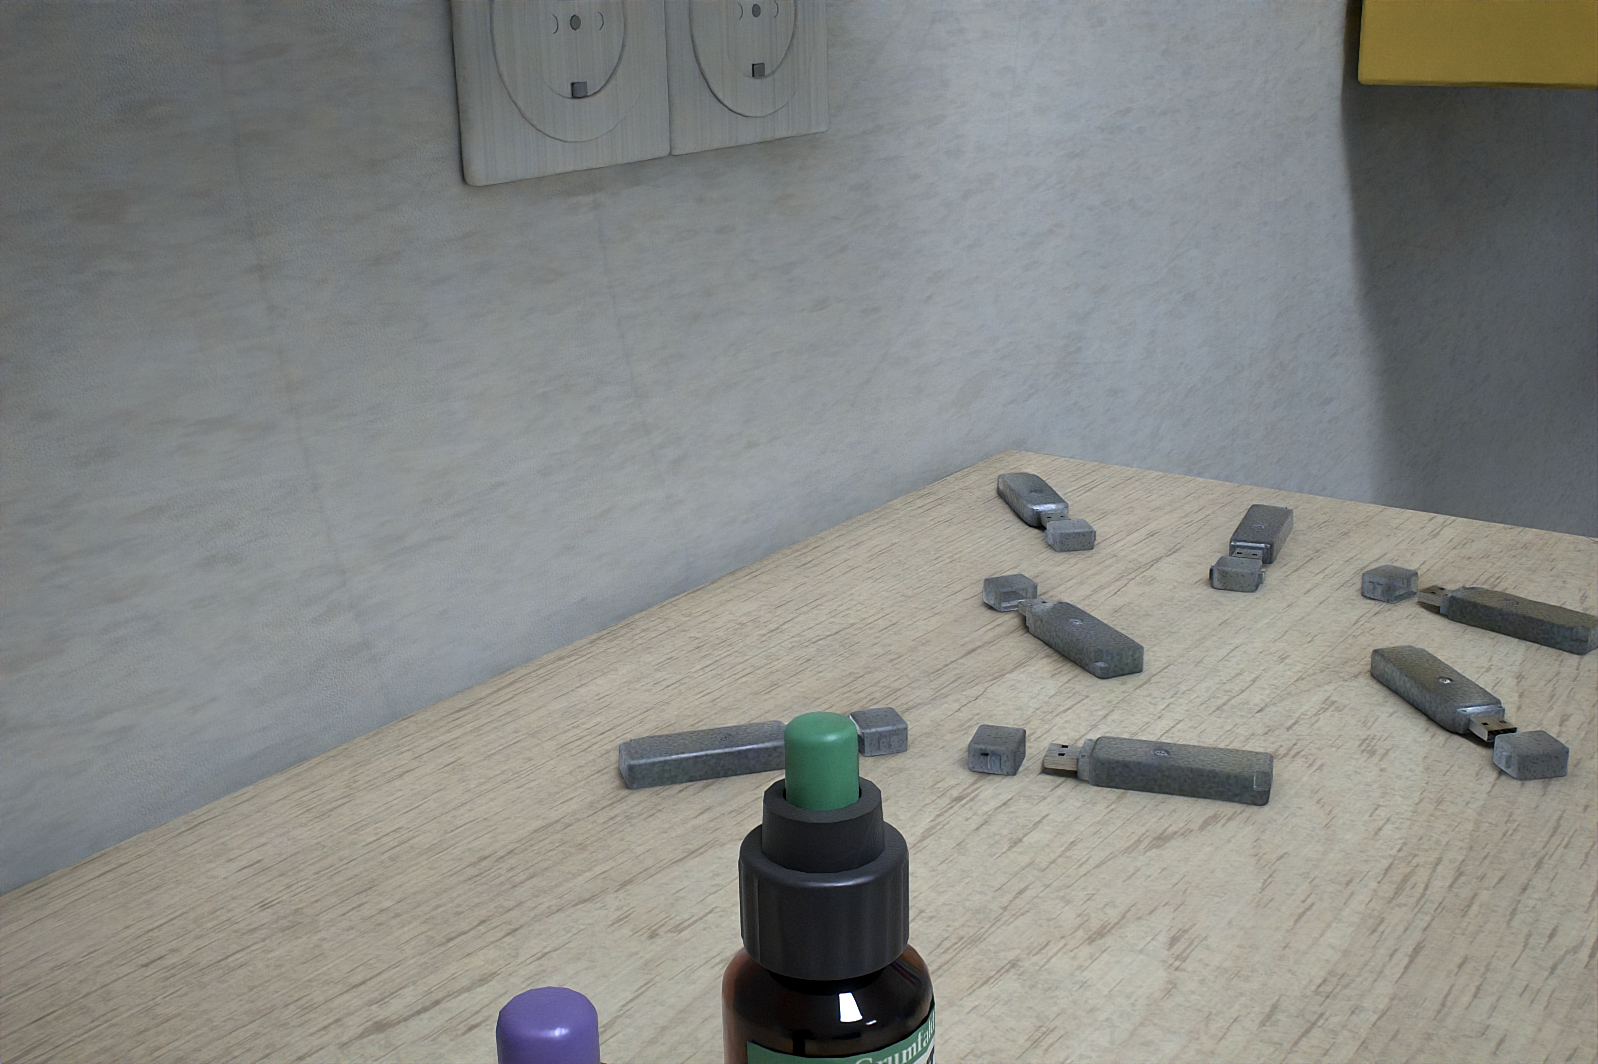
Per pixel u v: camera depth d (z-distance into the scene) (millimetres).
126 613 445
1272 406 1026
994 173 742
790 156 630
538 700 515
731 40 582
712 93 579
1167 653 537
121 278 429
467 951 386
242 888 414
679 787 459
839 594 593
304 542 486
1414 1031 348
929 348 723
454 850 429
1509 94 1296
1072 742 479
